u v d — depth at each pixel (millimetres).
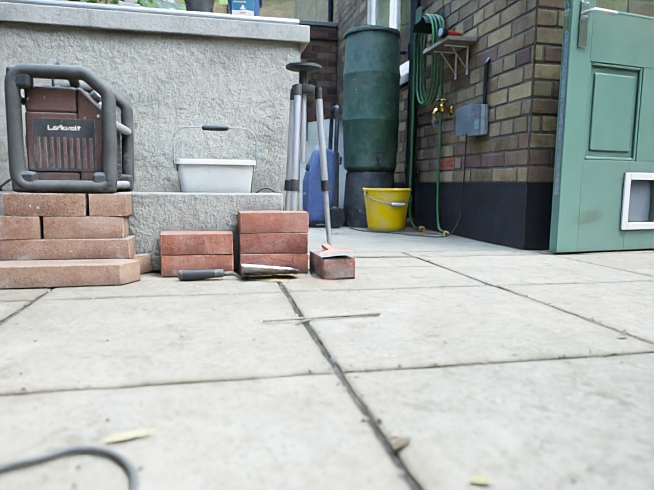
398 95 3508
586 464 541
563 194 2199
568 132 2170
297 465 536
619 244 2342
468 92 2883
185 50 1869
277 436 596
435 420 640
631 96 2273
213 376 777
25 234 1478
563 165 2181
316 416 649
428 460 545
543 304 1279
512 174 2470
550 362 858
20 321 1072
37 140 1497
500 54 2560
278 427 618
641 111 2295
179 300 1274
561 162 2182
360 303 1270
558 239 2218
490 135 2660
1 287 1376
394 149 3525
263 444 578
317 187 3409
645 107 2300
